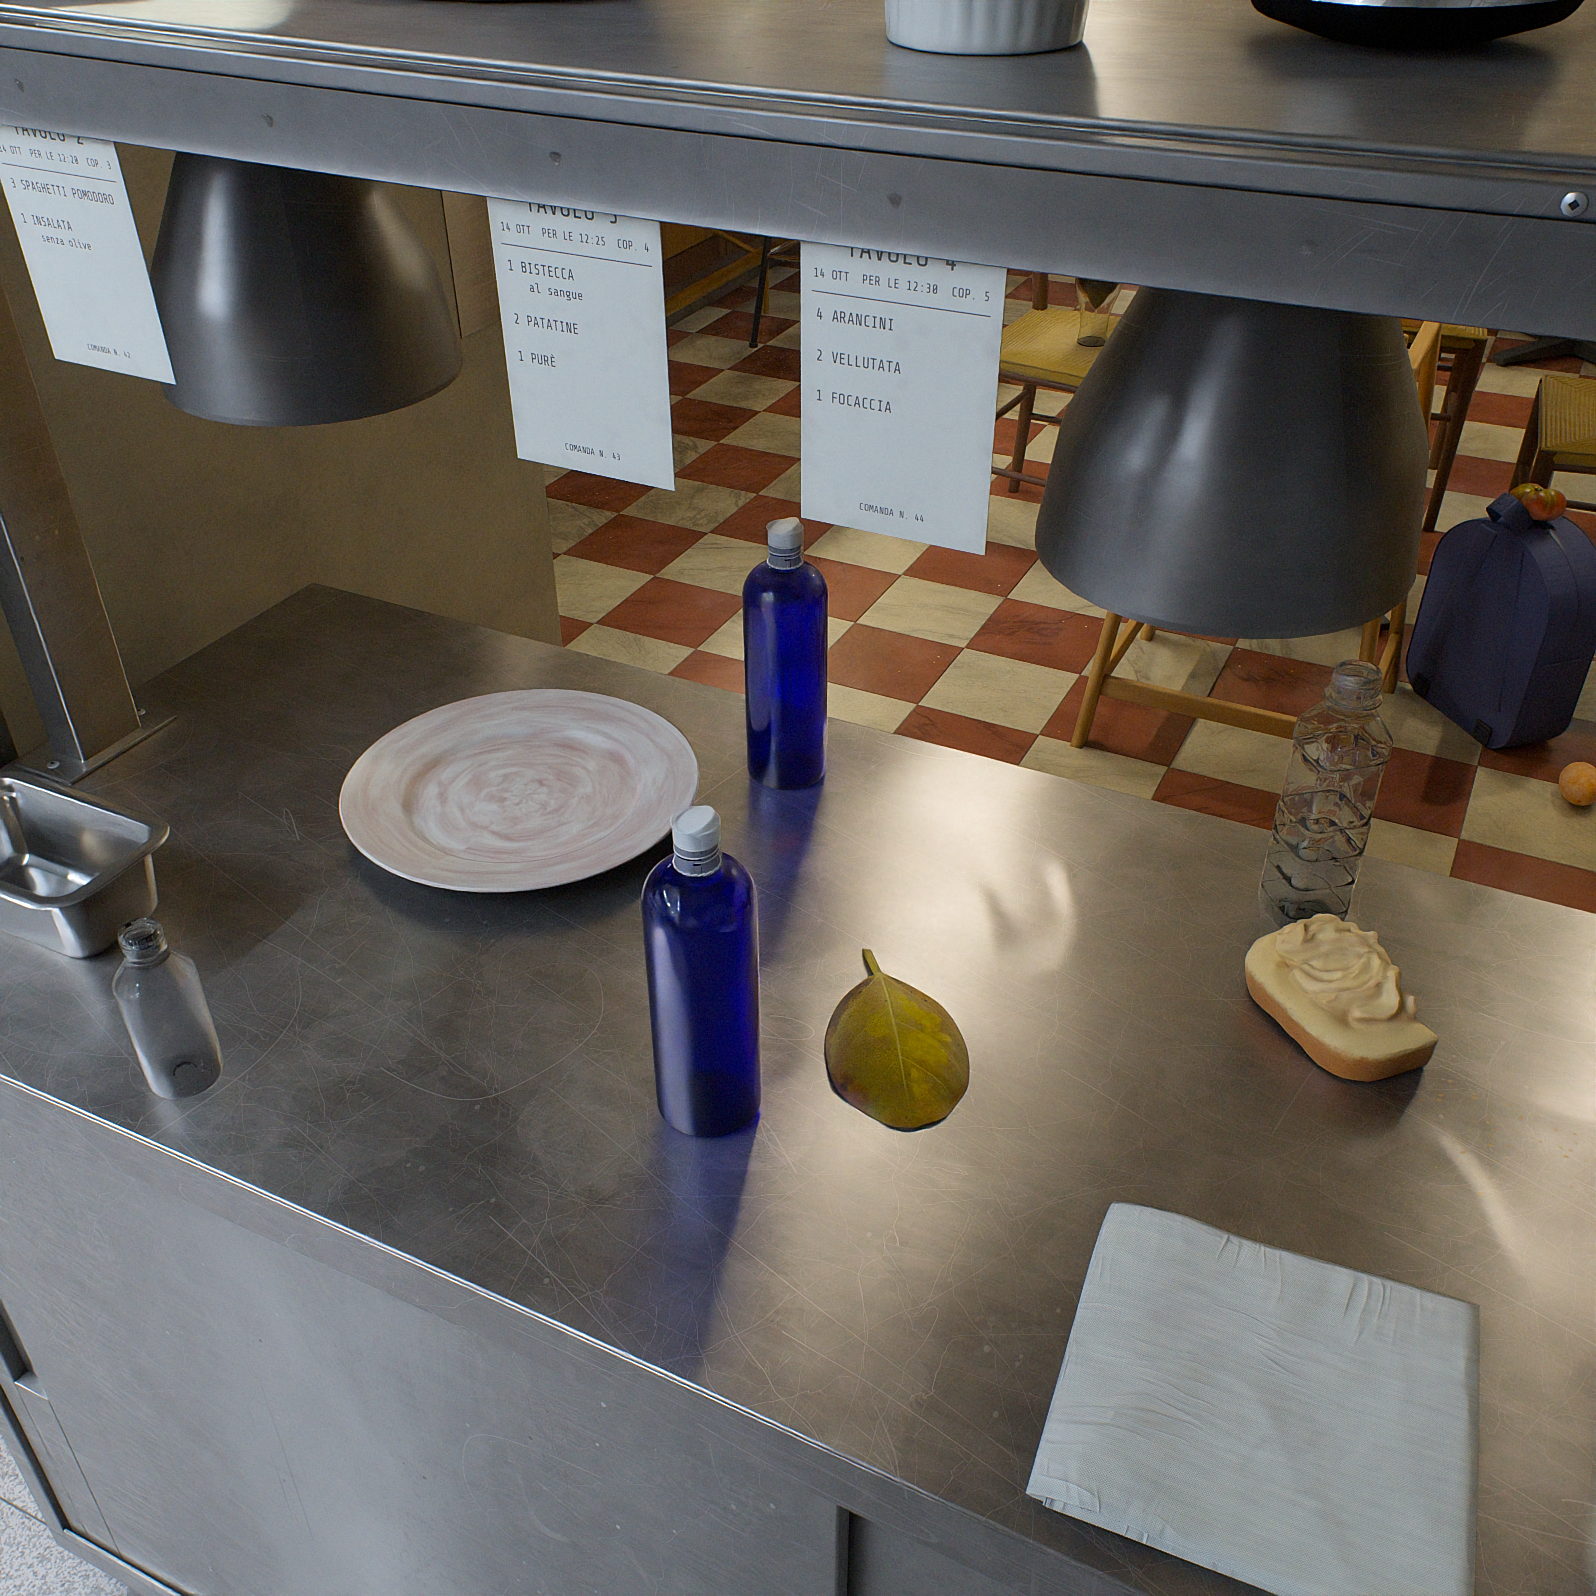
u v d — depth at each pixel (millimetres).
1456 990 998
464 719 1240
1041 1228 842
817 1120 907
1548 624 2673
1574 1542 701
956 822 1152
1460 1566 686
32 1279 1174
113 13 662
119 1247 1067
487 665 1347
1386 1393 755
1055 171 498
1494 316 468
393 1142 895
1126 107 509
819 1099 920
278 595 1597
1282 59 574
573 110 563
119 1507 1373
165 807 1172
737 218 563
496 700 1259
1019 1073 938
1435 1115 910
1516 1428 746
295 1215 862
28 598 1134
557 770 1198
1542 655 2709
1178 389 633
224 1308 1041
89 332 757
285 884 1094
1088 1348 775
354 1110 915
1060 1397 753
